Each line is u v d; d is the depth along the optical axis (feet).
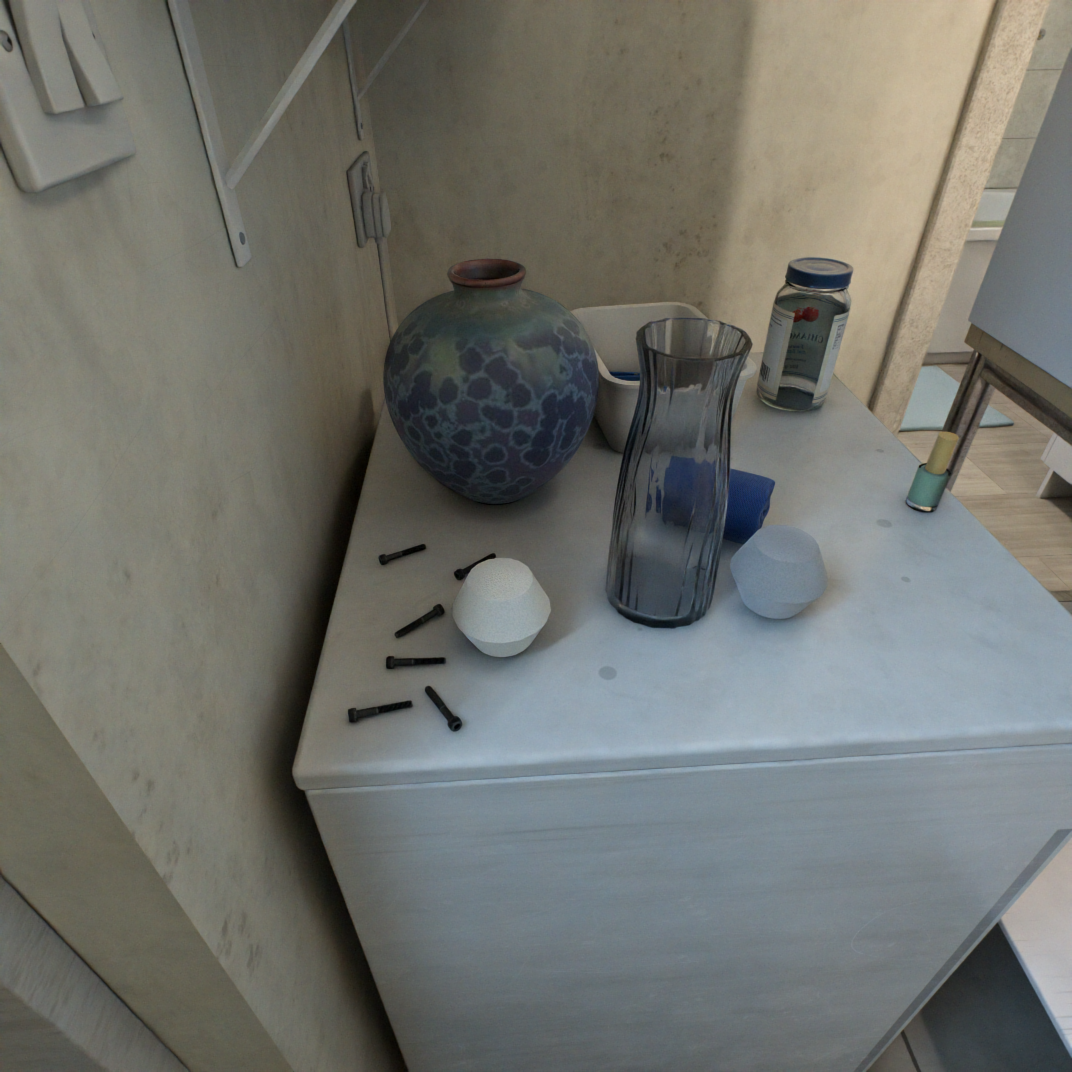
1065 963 2.894
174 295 1.160
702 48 3.165
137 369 1.029
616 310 2.598
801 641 1.593
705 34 3.133
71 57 0.828
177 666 1.111
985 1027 3.345
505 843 1.532
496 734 1.396
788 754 1.394
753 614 1.666
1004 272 2.684
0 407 0.742
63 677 0.826
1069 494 6.948
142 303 1.053
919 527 1.940
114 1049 1.244
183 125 1.225
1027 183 2.552
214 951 1.197
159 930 1.130
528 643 1.523
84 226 0.911
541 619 1.493
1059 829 1.653
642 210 3.570
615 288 3.805
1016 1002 3.428
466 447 1.713
